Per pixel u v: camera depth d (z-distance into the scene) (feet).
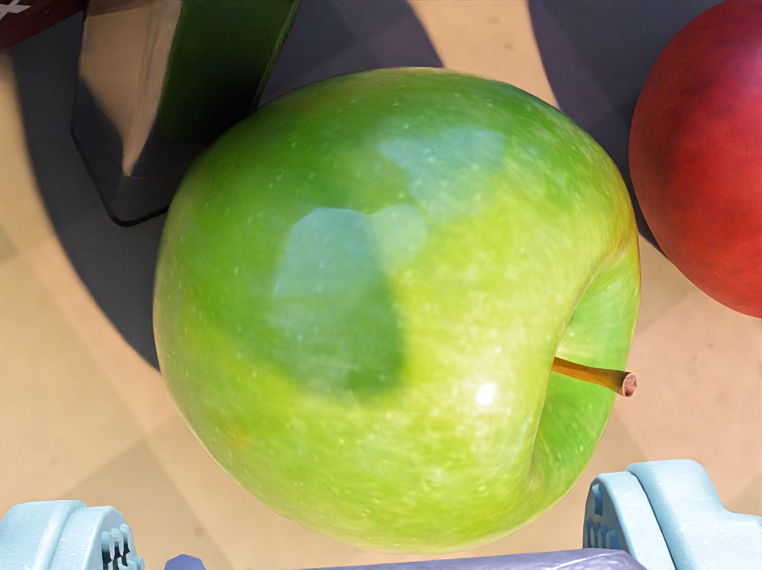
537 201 0.636
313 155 0.650
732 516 0.396
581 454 0.736
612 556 0.212
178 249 0.685
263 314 0.636
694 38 0.837
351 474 0.642
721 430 0.938
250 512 0.831
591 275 0.653
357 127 0.653
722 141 0.797
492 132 0.651
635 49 0.975
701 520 0.393
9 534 0.411
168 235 0.702
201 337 0.664
